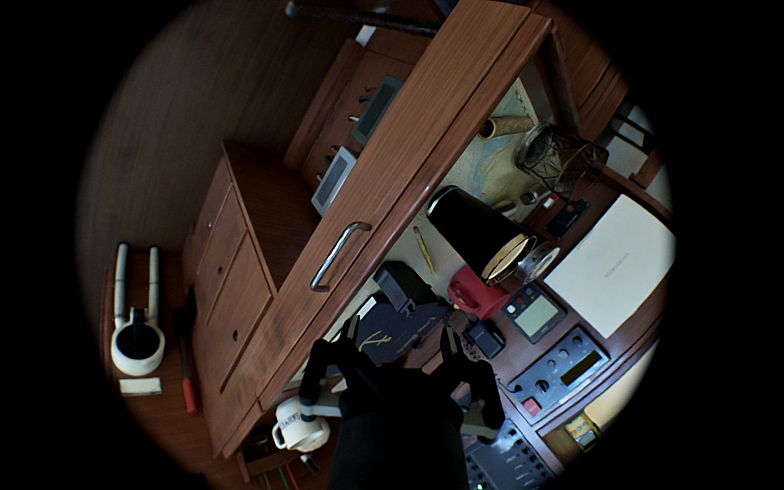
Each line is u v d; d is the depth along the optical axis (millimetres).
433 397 170
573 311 543
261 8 695
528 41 222
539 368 554
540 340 580
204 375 703
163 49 627
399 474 102
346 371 212
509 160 381
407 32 384
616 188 501
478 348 674
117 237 882
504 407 605
